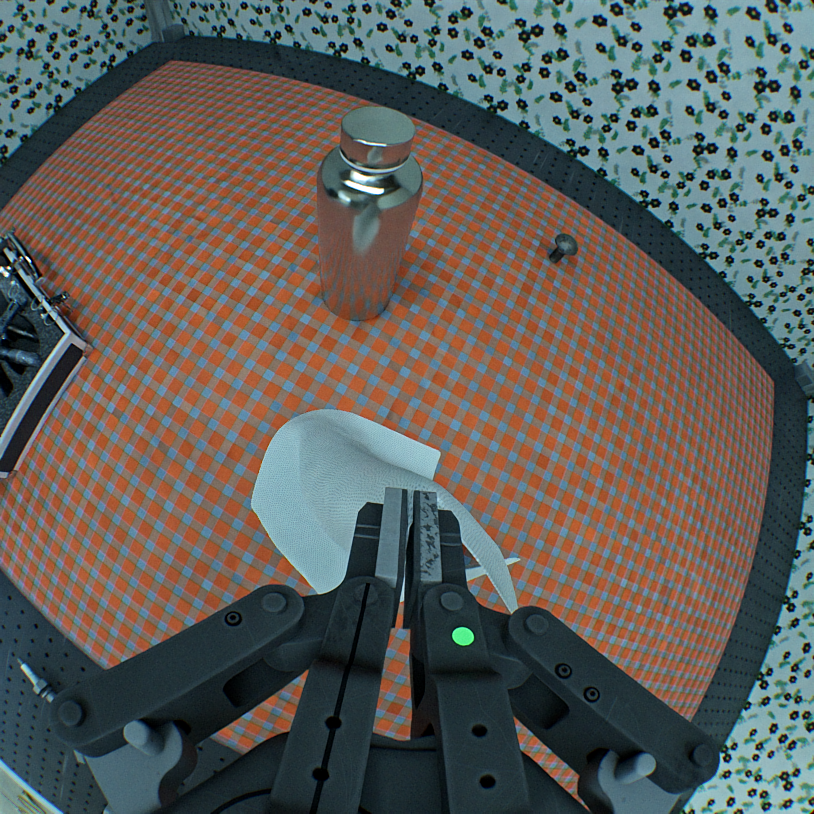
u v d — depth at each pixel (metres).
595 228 0.460
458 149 0.452
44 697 0.198
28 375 0.250
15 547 0.248
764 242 0.388
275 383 0.340
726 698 0.329
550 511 0.353
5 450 0.241
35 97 0.310
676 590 0.356
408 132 0.178
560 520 0.353
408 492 0.114
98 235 0.342
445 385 0.365
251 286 0.357
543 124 0.469
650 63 0.280
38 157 0.353
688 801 0.269
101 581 0.266
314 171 0.404
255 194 0.384
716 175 0.362
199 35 0.470
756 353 0.487
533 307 0.404
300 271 0.369
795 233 0.328
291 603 0.067
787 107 0.191
